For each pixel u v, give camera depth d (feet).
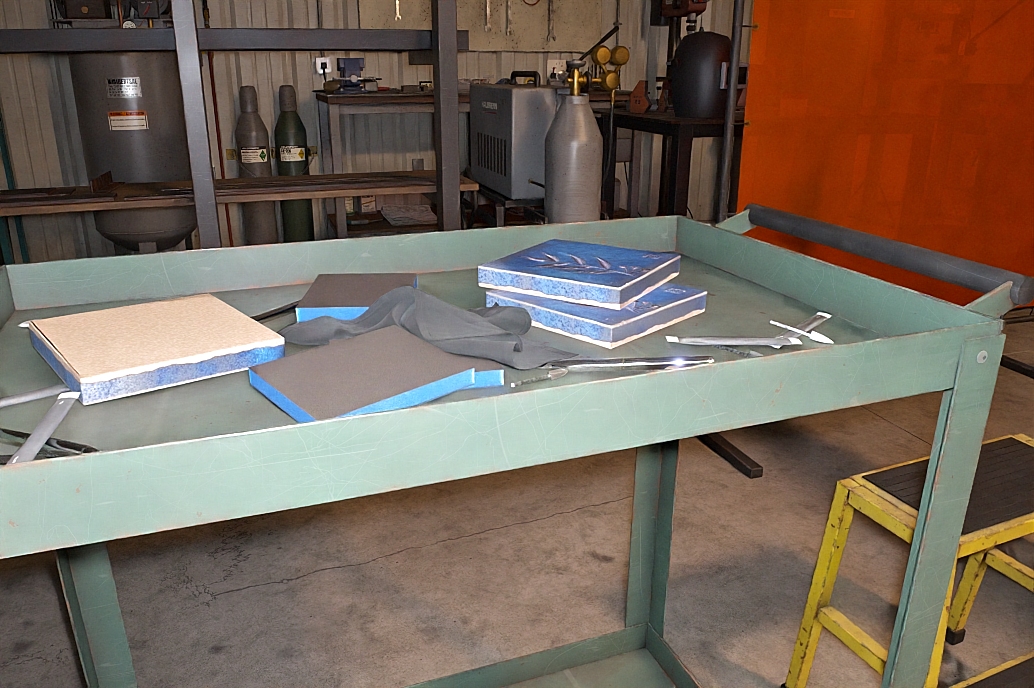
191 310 2.189
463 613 5.209
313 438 1.362
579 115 7.704
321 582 5.510
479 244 2.956
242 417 1.718
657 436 1.632
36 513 1.232
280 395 1.660
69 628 5.009
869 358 1.783
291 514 6.343
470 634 5.015
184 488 1.307
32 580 5.474
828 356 1.734
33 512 1.230
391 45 6.813
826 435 7.736
